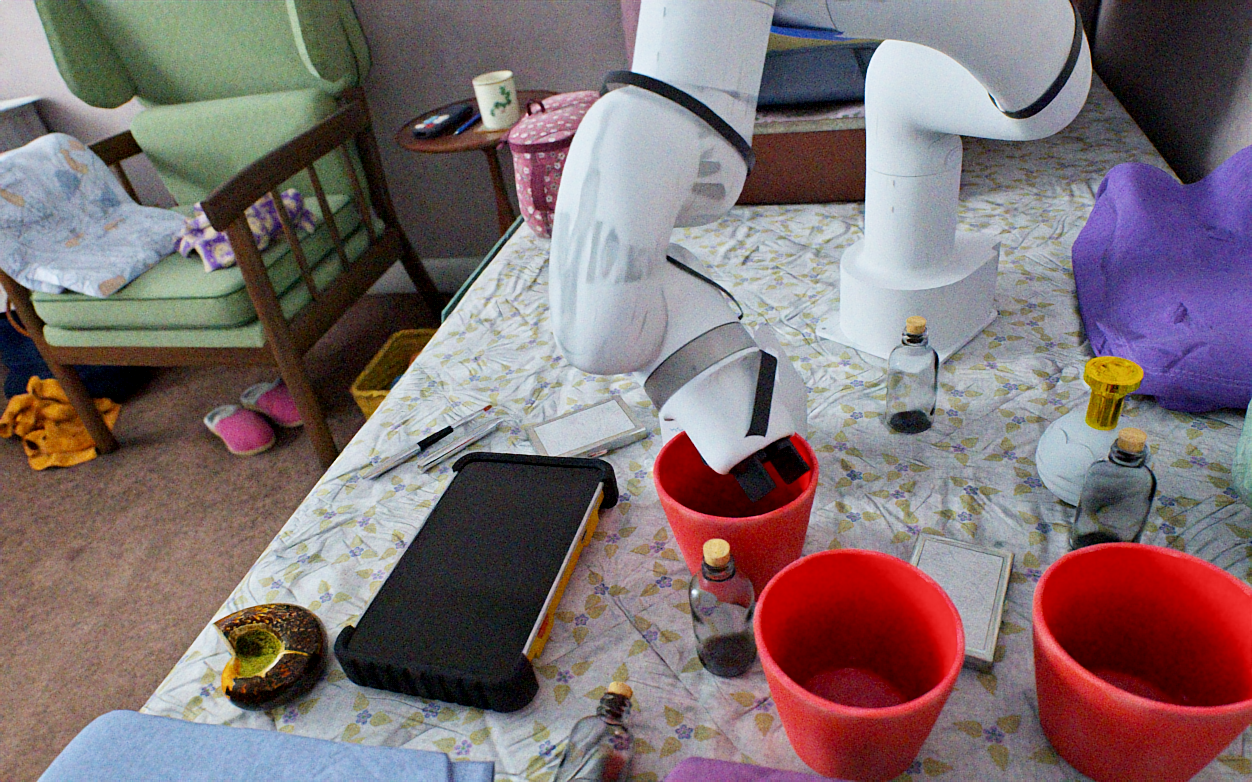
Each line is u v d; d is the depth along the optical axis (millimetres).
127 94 1919
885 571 459
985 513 594
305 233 1720
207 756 463
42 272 1580
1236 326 649
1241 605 403
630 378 822
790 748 472
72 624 1463
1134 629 454
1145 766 394
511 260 1098
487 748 503
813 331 838
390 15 1925
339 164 1838
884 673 489
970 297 751
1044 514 584
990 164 1112
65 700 1318
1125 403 670
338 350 2167
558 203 485
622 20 1759
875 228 739
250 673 553
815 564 466
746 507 612
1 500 1835
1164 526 558
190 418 2000
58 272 1577
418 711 533
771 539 511
